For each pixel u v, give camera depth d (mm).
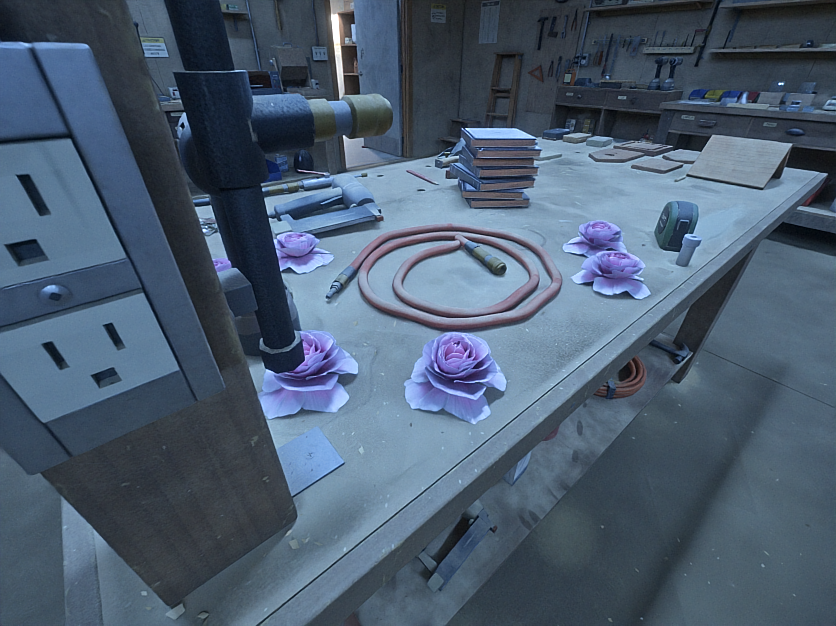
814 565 1023
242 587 245
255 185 193
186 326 116
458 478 310
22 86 75
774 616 929
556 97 4010
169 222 145
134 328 106
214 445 203
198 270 159
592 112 4051
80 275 94
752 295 2197
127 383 111
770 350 1781
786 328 1927
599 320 498
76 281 94
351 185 827
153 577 216
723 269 661
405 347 451
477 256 633
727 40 3072
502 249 673
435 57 4827
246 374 197
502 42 4559
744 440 1359
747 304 2116
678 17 3252
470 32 4844
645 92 3386
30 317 91
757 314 2033
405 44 4532
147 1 2981
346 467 318
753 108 2640
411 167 1203
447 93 5185
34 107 77
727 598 960
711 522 1118
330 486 304
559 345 454
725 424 1419
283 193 967
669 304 532
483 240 696
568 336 469
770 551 1052
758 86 3029
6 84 74
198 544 227
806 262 2556
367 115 213
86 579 250
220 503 224
